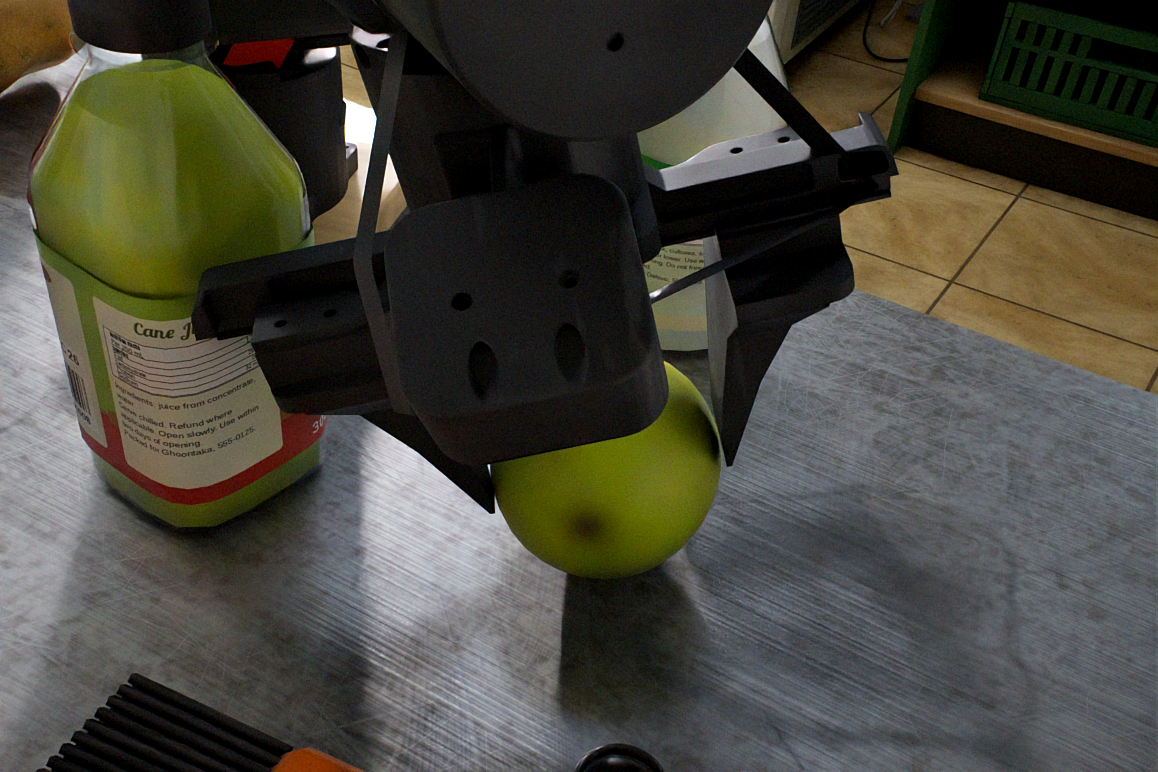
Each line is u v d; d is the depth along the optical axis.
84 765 0.331
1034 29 2.206
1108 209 2.290
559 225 0.257
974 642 0.404
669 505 0.372
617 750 0.315
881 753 0.372
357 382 0.331
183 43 0.338
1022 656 0.402
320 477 0.439
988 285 2.101
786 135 0.353
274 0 0.445
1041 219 2.256
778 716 0.379
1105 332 2.024
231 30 0.450
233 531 0.419
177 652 0.383
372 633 0.392
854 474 0.457
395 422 0.360
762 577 0.418
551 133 0.228
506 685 0.380
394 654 0.386
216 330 0.342
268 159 0.366
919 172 2.353
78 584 0.400
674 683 0.385
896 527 0.439
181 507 0.409
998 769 0.371
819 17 2.566
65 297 0.379
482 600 0.404
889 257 2.146
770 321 0.332
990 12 2.568
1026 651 0.403
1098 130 2.238
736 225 0.336
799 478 0.454
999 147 2.335
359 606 0.399
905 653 0.399
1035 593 0.421
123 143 0.345
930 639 0.404
